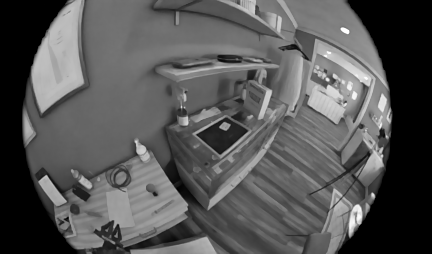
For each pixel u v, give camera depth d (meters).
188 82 0.706
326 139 1.991
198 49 0.618
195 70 0.420
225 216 1.020
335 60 2.256
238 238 0.781
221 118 0.794
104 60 0.317
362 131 0.845
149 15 0.330
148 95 0.570
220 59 0.615
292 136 2.102
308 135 2.127
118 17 0.241
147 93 0.561
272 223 0.867
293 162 1.580
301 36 1.575
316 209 0.809
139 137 0.651
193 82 0.732
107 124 0.463
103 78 0.354
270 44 1.126
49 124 0.164
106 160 0.526
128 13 0.260
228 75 0.921
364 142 0.680
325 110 2.850
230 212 1.059
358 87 1.802
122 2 0.199
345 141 1.423
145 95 0.558
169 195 0.511
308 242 0.299
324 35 1.047
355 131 1.109
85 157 0.401
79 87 0.264
